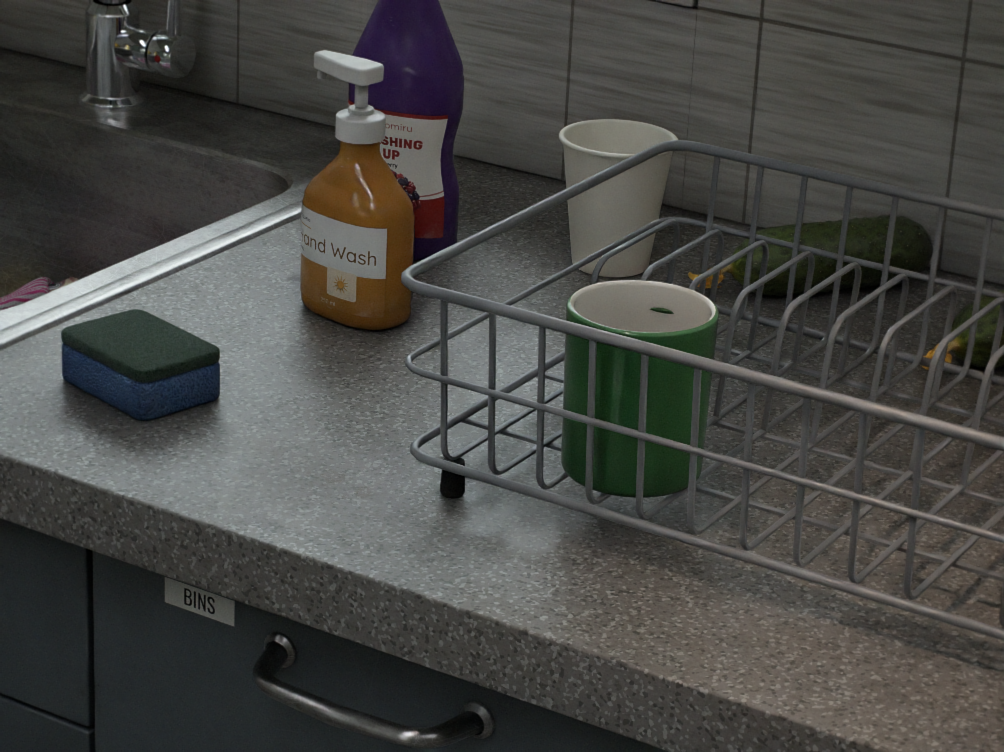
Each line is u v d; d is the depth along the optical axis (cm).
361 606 132.8
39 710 154.8
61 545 149.0
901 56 174.6
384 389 154.5
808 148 180.5
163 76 209.3
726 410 148.1
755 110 181.7
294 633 141.4
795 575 129.7
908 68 174.6
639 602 130.8
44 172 203.4
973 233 175.8
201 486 141.0
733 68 181.6
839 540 138.5
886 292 173.8
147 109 203.2
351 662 139.8
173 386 148.9
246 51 204.0
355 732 135.4
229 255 174.4
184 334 152.6
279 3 200.9
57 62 214.9
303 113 203.0
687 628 128.5
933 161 175.7
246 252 175.1
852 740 119.4
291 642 141.6
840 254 157.6
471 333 163.5
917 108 175.2
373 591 132.0
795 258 150.1
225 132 198.7
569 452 137.4
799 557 129.7
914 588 133.7
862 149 178.3
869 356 157.2
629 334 132.4
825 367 142.4
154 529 138.9
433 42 169.7
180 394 149.5
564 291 171.1
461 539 136.5
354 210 160.1
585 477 135.0
